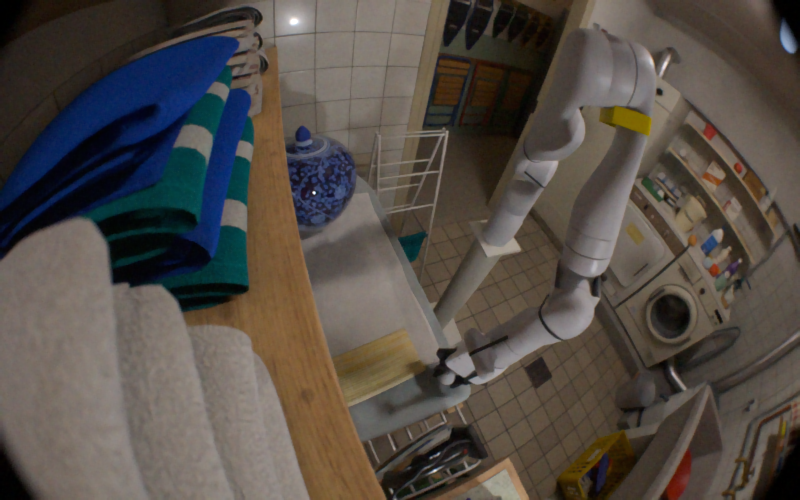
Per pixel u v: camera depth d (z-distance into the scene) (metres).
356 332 0.612
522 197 0.633
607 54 0.156
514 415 1.249
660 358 1.186
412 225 2.046
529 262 1.982
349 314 0.638
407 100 1.126
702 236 1.124
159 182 0.094
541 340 0.345
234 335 0.102
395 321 0.643
